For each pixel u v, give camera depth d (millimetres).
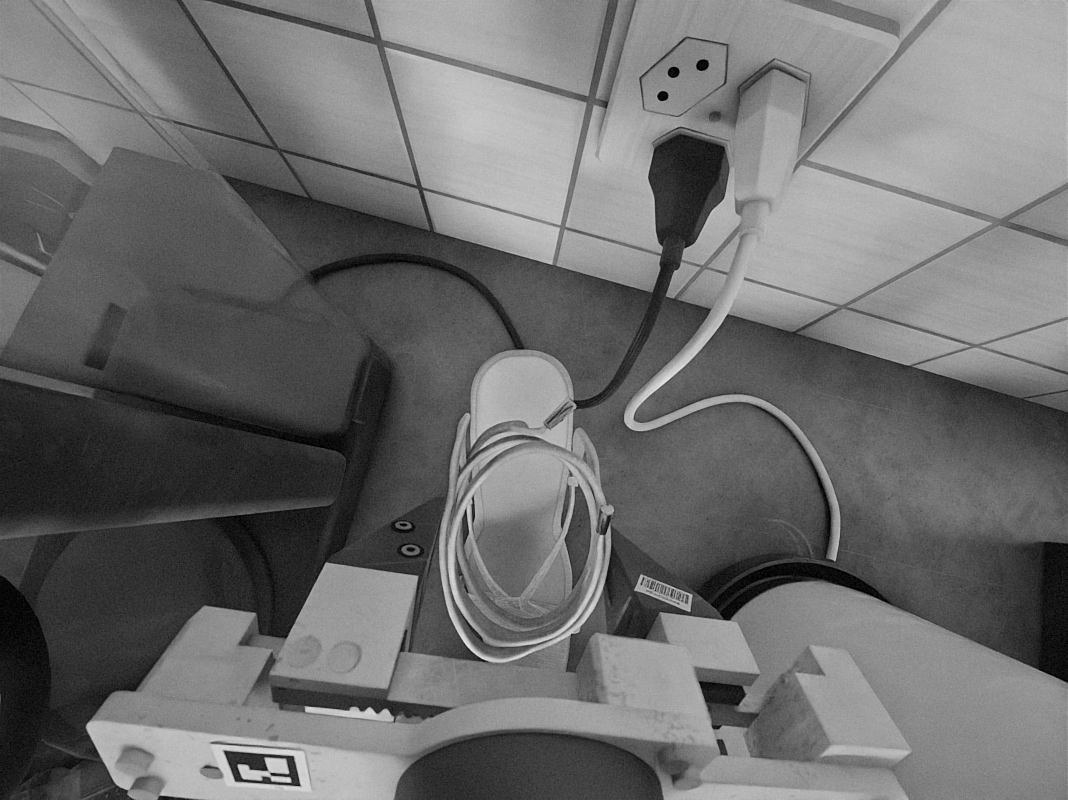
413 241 343
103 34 231
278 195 343
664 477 320
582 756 74
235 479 156
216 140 300
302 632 90
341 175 303
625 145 206
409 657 95
